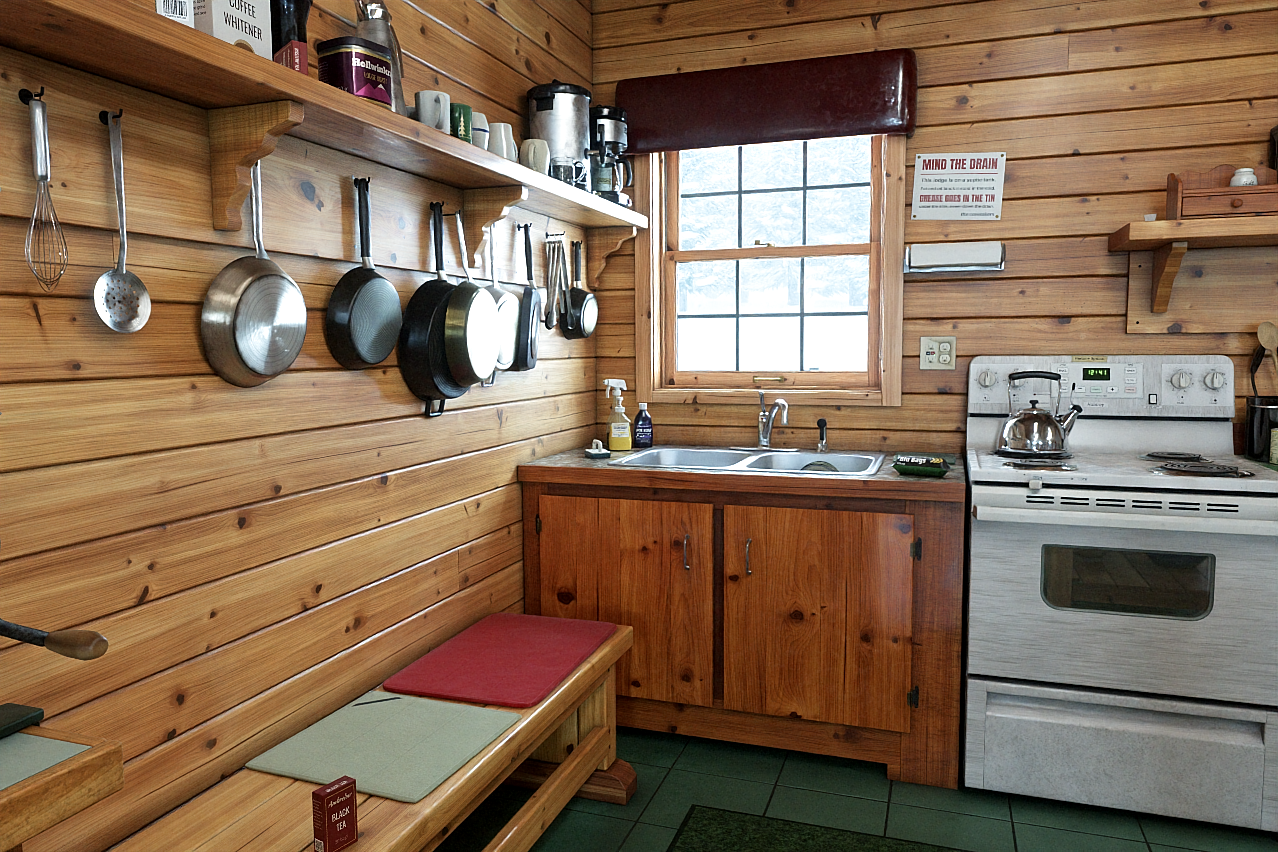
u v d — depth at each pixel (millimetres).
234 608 1728
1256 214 2448
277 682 1845
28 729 853
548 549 2856
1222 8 2715
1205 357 2721
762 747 2792
